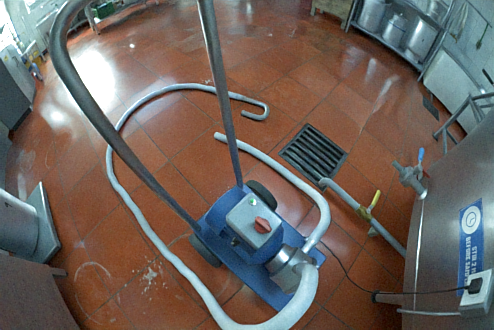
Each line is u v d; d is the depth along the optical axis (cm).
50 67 172.5
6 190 75.2
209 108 107.7
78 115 109.8
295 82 121.1
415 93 132.7
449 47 97.6
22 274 27.3
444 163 45.2
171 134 98.8
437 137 101.9
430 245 35.1
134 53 147.6
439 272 26.3
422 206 47.5
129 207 76.2
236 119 103.7
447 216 31.8
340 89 120.6
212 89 111.3
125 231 73.6
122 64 139.0
